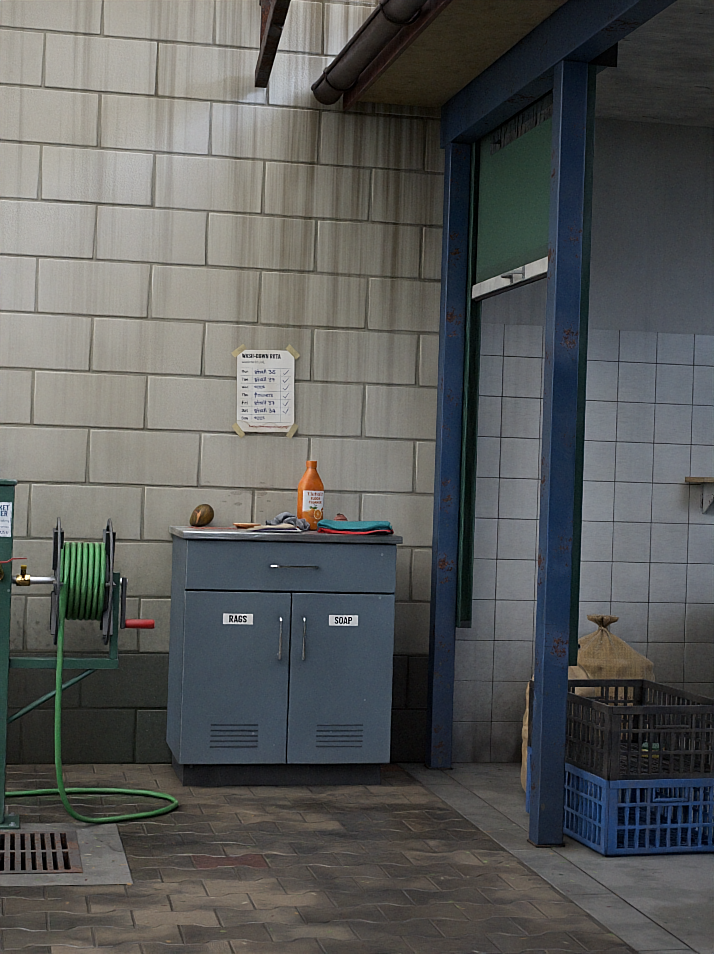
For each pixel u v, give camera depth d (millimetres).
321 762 5582
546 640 4793
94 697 5896
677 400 6353
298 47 6039
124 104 5910
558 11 4826
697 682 6382
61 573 4806
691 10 4813
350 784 5665
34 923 3825
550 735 4798
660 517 6342
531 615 6237
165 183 5942
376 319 6106
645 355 6325
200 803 5275
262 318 6018
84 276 5884
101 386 5898
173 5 5944
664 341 6341
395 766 6063
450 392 6021
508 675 6220
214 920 3902
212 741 5503
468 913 4042
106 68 5895
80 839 4702
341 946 3722
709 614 6386
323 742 5583
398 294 6123
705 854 4771
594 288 6281
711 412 6383
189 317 5963
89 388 5889
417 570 6144
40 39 5847
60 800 5246
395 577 5632
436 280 6157
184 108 5955
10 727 5836
